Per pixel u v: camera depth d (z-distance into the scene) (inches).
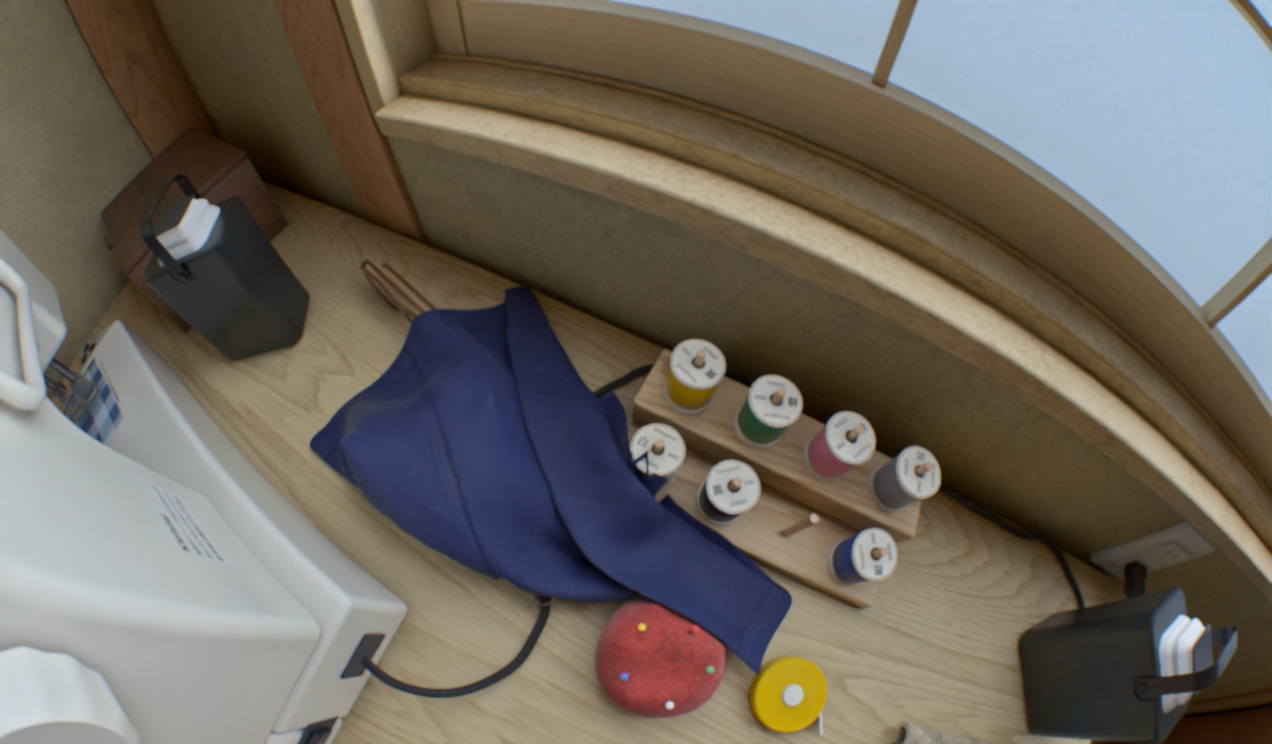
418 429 9.65
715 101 9.05
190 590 4.11
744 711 9.23
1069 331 6.69
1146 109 3.93
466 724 8.91
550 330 13.46
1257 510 4.39
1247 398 4.58
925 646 9.73
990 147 6.53
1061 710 6.96
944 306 7.42
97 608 2.33
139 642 2.83
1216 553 6.09
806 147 8.62
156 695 3.03
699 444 11.31
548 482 10.57
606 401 12.13
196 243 8.97
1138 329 6.57
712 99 9.04
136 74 10.79
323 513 11.11
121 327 10.11
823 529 10.87
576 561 10.49
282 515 9.02
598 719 9.15
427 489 8.91
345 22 8.08
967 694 8.94
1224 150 2.86
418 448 9.38
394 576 10.49
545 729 8.99
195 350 13.48
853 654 9.78
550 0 8.68
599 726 9.07
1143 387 6.12
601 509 10.22
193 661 3.70
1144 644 4.97
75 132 9.24
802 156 8.51
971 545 10.97
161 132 14.03
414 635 9.84
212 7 8.95
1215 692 10.05
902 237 7.72
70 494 2.99
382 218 15.96
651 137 8.86
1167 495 6.01
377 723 8.68
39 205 8.87
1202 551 6.35
